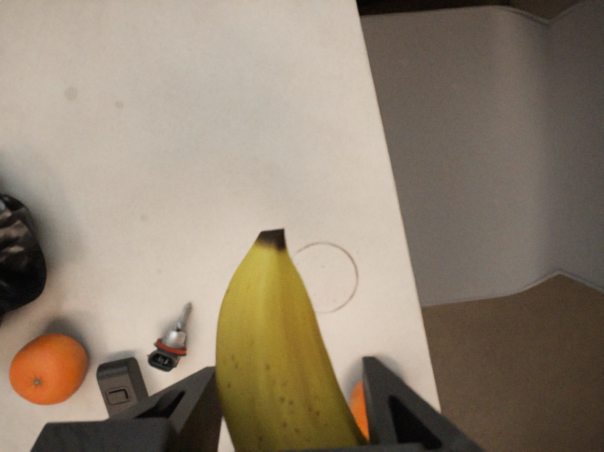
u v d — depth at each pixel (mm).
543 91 598
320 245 367
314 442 120
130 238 366
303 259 368
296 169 358
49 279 371
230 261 368
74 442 88
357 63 346
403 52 610
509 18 590
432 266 653
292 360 118
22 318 375
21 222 322
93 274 370
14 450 393
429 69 618
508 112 629
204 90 349
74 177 359
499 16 592
